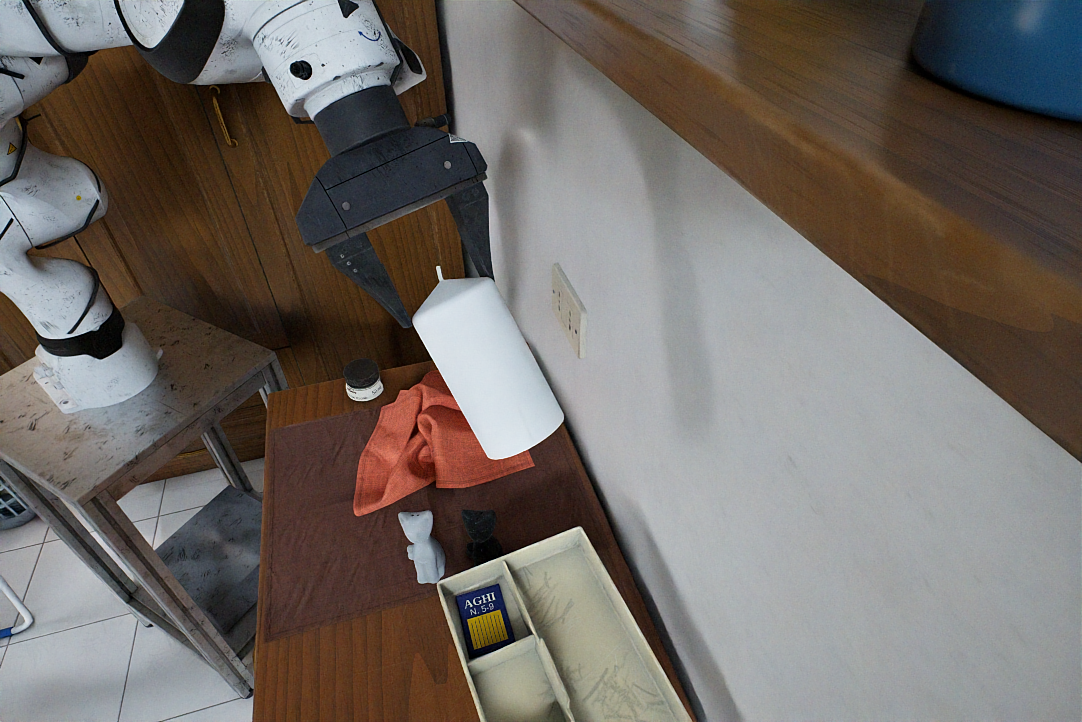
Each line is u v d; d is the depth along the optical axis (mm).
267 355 1158
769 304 383
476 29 1034
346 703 641
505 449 462
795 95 121
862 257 100
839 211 102
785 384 384
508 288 1226
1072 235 80
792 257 352
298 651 682
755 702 516
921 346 277
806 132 108
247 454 1958
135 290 1465
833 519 364
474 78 1134
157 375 1119
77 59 684
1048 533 237
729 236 411
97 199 929
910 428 293
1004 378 80
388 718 630
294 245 1515
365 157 431
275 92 1286
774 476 417
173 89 1229
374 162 434
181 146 1305
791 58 140
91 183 918
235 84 1261
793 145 110
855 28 159
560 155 730
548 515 811
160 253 1428
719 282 436
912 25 161
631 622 606
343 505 826
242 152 1340
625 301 620
